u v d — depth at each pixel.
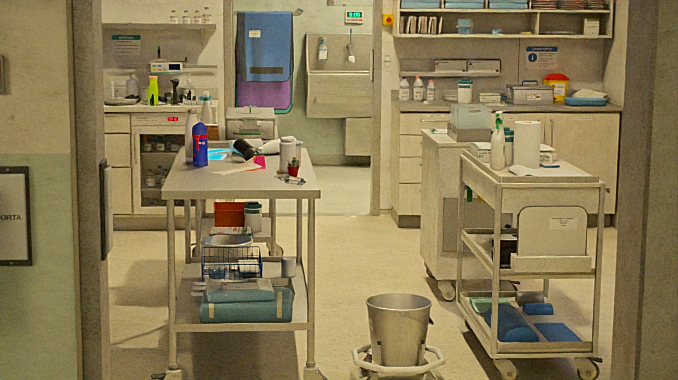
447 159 6.385
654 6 2.842
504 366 5.156
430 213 6.697
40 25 2.823
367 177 10.919
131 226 8.422
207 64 8.752
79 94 2.850
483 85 8.928
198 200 6.678
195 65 8.698
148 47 8.700
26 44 2.828
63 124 2.867
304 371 4.962
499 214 5.012
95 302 2.940
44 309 2.941
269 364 5.426
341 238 8.210
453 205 6.400
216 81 8.778
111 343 5.729
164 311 6.307
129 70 8.718
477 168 5.416
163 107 8.208
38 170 2.881
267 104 10.672
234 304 4.992
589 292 6.780
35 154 2.874
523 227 4.970
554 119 8.451
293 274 5.847
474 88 8.927
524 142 5.385
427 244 6.817
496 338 5.105
